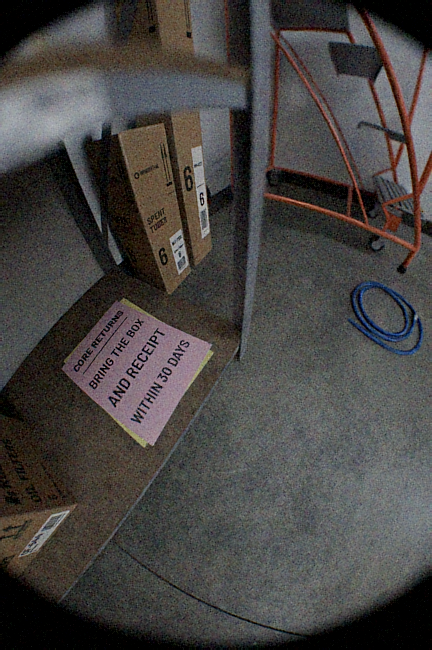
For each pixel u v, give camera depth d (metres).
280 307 0.576
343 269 0.666
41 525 0.137
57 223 0.359
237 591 0.173
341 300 0.581
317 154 0.959
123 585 0.168
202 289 0.633
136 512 0.281
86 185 0.377
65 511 0.183
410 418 0.345
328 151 0.908
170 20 0.148
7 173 0.209
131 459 0.269
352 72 0.414
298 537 0.239
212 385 0.349
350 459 0.322
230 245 0.766
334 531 0.233
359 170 0.887
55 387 0.341
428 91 0.327
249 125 0.140
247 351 0.500
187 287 0.641
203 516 0.282
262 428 0.388
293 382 0.444
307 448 0.352
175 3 0.120
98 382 0.348
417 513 0.202
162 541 0.245
